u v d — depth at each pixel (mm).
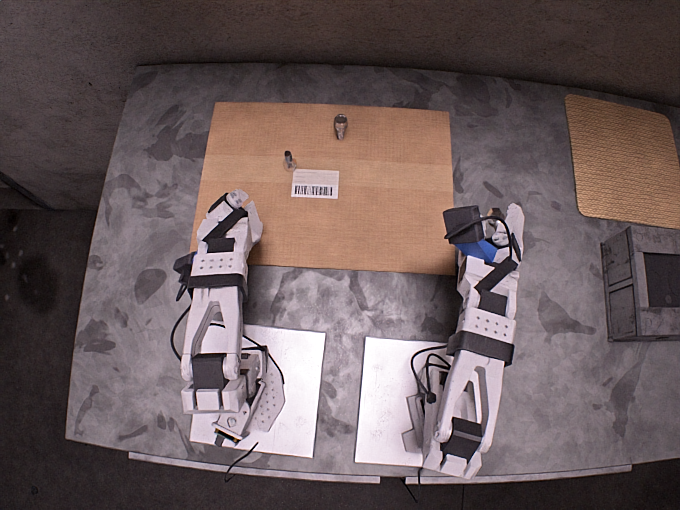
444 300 676
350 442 619
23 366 1489
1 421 1426
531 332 661
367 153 740
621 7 585
